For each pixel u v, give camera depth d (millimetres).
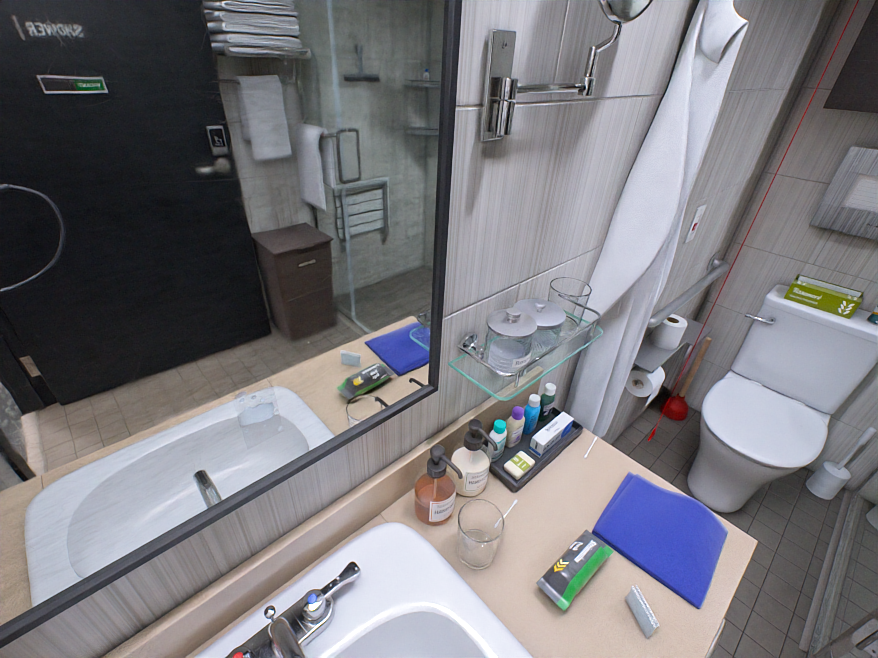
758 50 1087
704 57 789
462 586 647
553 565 655
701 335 1755
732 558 718
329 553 697
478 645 585
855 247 1578
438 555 687
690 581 673
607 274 949
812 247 1670
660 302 1507
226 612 588
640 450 2003
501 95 511
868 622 1111
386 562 672
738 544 740
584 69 636
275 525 610
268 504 581
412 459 755
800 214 1662
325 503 669
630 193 876
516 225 693
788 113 1571
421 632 645
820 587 1504
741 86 1117
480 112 532
